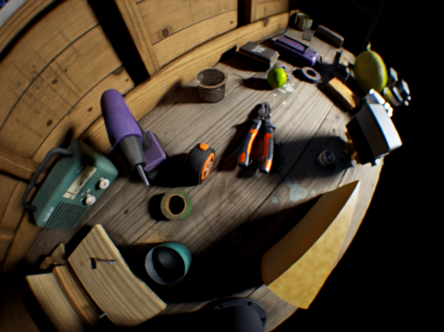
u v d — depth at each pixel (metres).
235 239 0.273
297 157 0.313
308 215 0.251
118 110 0.198
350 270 0.742
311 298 0.125
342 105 0.344
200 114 0.382
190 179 0.303
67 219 0.269
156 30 0.300
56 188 0.220
